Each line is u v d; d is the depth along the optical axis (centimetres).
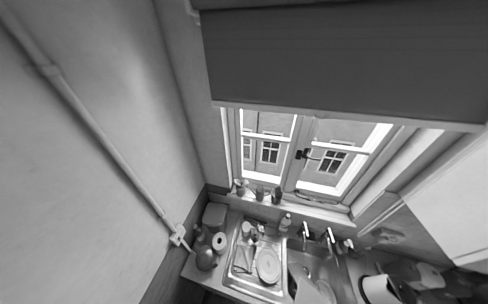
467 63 33.0
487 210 39.1
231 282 82.7
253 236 92.1
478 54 31.8
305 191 96.5
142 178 50.8
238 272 86.5
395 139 59.4
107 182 39.6
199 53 51.9
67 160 31.1
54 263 31.0
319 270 100.4
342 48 37.3
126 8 38.9
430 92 37.9
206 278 84.4
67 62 29.2
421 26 31.7
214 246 89.0
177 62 56.2
